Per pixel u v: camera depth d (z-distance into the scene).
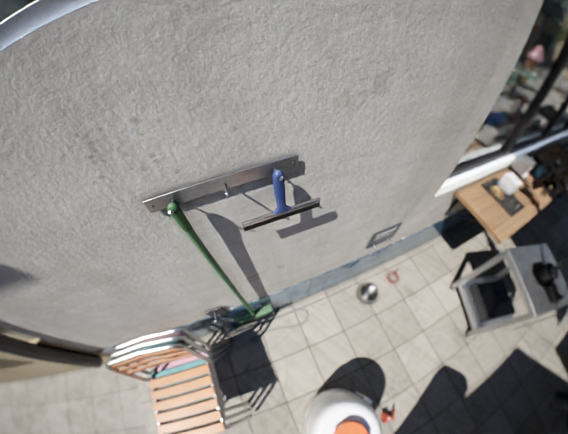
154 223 0.549
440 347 1.516
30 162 0.292
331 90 0.452
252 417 1.294
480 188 1.293
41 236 0.411
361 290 1.805
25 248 0.407
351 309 1.745
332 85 0.443
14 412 0.993
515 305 1.638
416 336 1.586
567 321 1.444
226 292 1.093
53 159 0.314
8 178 0.283
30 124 0.252
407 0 0.332
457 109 0.656
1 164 0.259
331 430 0.886
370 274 1.919
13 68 0.182
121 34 0.238
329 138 0.561
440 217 1.620
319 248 1.100
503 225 1.114
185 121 0.386
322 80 0.426
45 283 0.526
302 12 0.310
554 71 0.855
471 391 1.284
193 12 0.257
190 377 1.063
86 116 0.297
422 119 0.634
